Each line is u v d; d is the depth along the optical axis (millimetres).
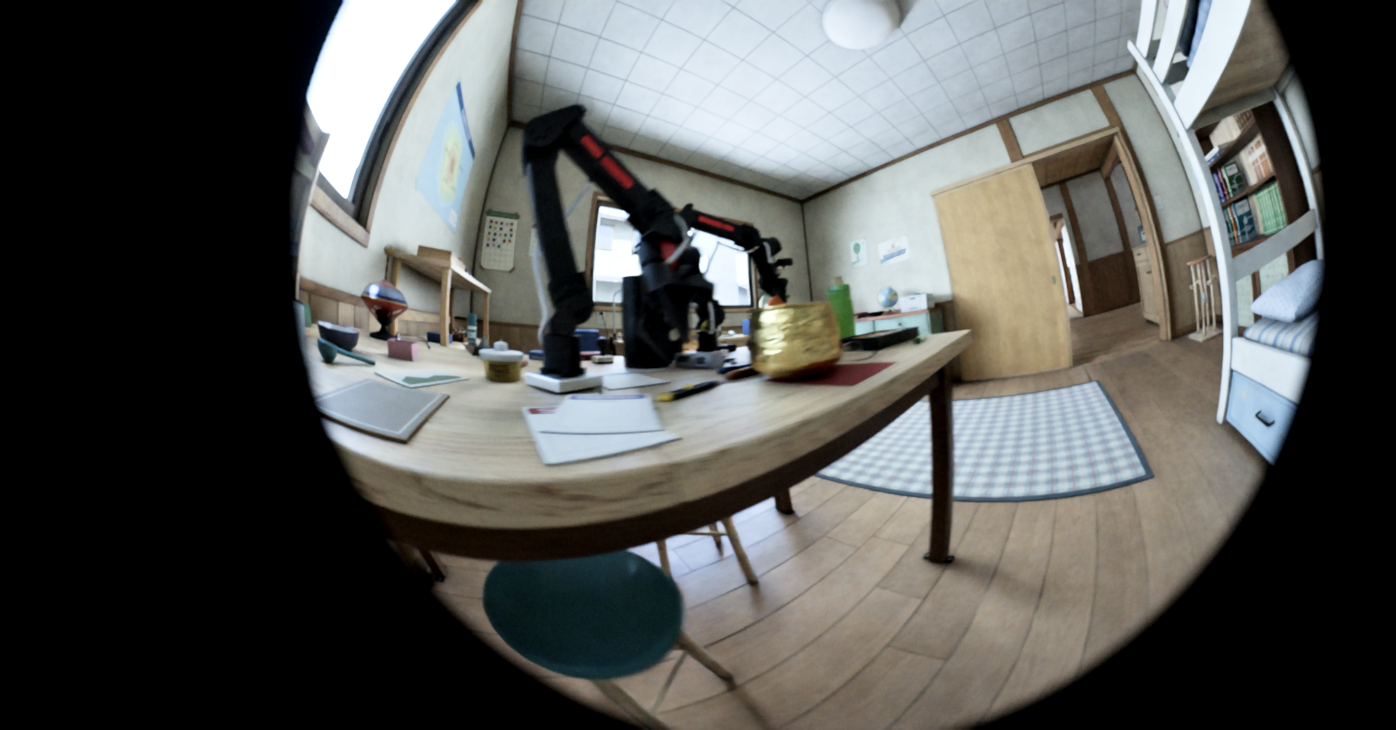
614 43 1392
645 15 1273
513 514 56
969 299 2585
